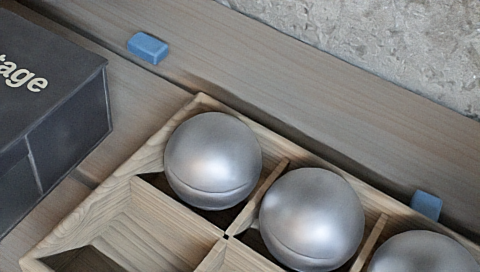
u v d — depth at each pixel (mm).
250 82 511
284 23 581
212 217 400
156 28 547
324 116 492
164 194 373
